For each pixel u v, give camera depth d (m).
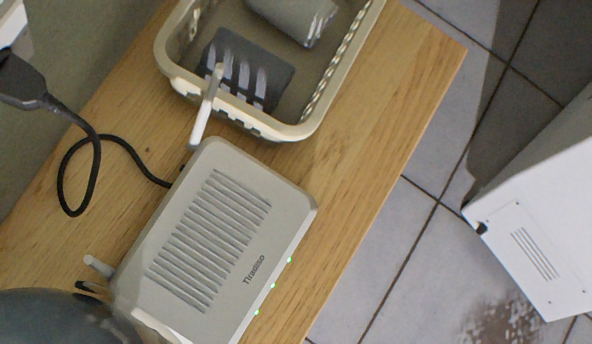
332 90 0.697
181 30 0.724
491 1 1.619
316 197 0.779
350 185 0.781
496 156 1.580
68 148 0.779
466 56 1.602
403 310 1.542
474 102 1.591
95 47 0.740
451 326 1.541
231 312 0.733
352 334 1.534
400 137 0.788
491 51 1.606
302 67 0.790
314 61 0.791
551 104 1.597
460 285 1.549
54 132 0.793
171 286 0.734
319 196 0.779
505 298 1.549
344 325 1.536
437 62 0.798
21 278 0.765
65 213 0.772
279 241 0.740
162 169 0.778
